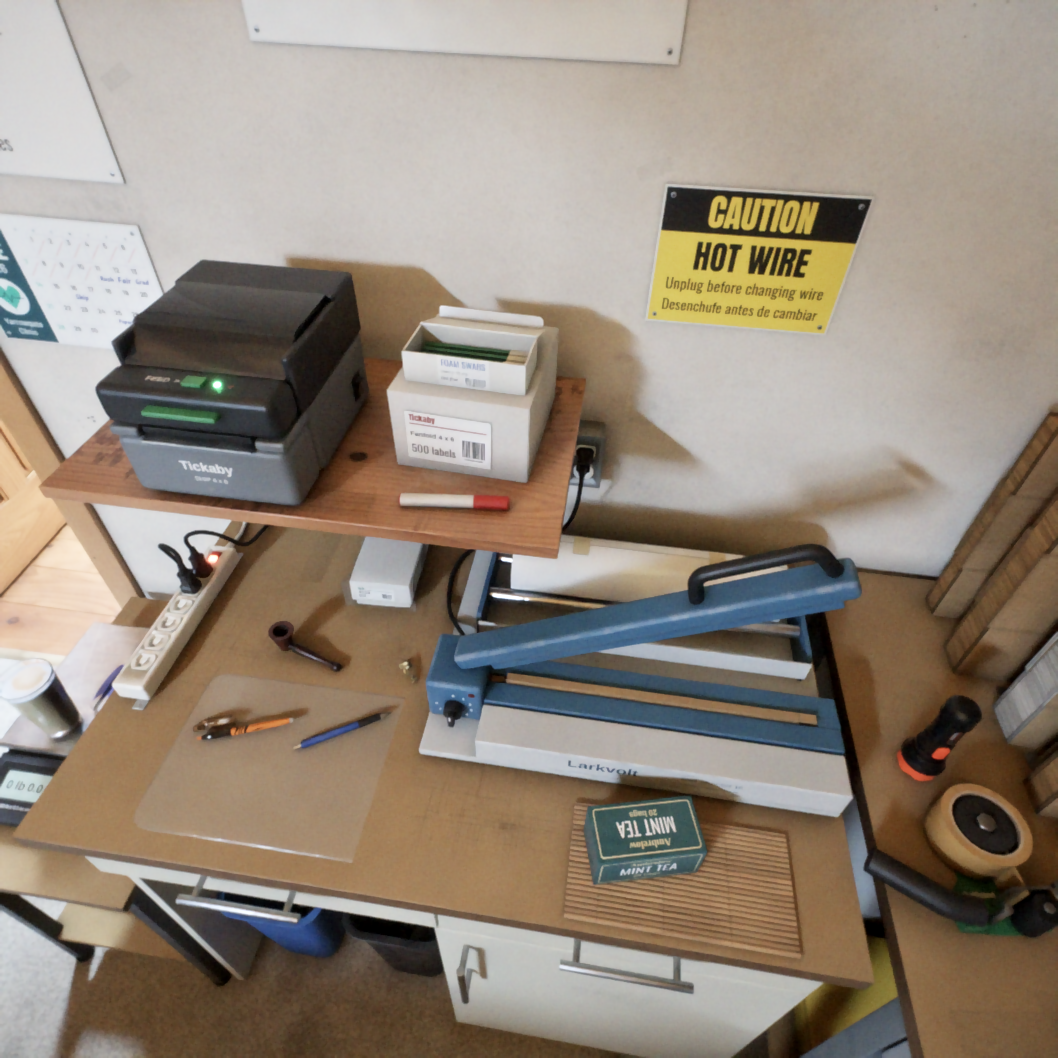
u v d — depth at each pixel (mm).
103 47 829
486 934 947
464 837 857
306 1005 1477
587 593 1029
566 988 1081
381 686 1015
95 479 823
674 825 803
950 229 828
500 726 897
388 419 928
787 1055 1295
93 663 1354
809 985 888
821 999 1290
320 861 833
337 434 857
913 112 754
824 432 1046
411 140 847
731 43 735
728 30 728
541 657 881
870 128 770
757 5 711
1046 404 964
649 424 1083
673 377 1019
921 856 854
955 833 821
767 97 763
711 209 847
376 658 1051
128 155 913
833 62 734
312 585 1157
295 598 1135
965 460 1044
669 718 907
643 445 1112
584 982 1042
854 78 741
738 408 1039
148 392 698
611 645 841
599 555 1014
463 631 1045
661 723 901
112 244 1001
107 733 951
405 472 845
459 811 881
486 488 826
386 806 884
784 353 967
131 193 948
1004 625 966
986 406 979
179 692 1001
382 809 881
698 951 772
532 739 885
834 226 841
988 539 1012
